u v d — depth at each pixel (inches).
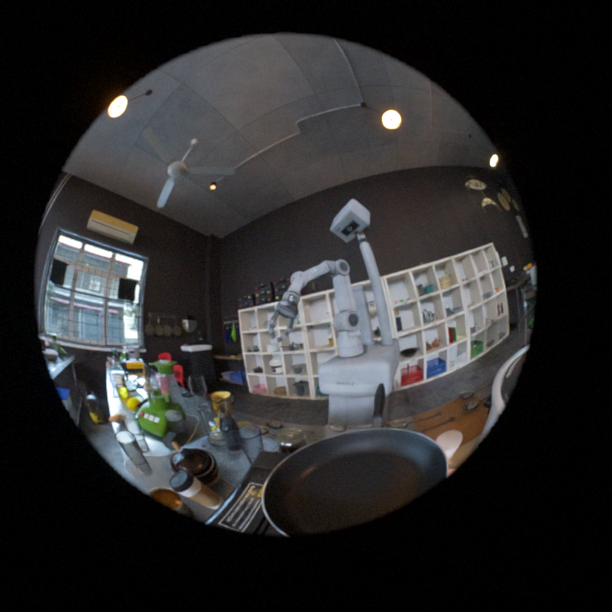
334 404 19.52
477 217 45.48
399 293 76.39
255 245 133.34
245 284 130.33
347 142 67.55
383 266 83.87
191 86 18.51
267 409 69.34
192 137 50.50
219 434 11.86
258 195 111.40
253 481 4.54
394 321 65.50
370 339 26.75
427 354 52.51
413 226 76.34
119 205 60.63
